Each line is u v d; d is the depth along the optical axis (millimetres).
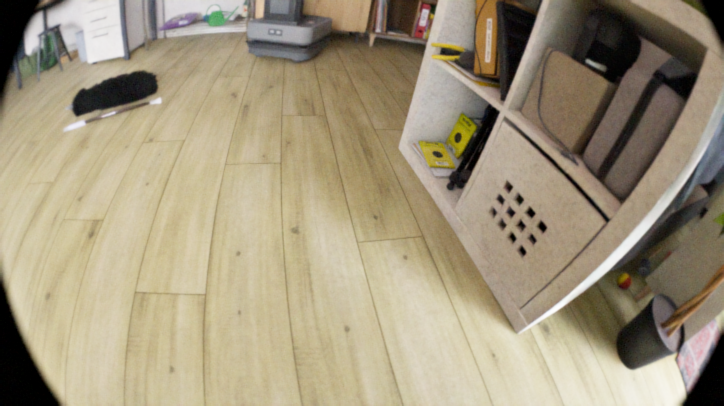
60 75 1319
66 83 1217
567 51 536
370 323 599
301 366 498
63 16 1348
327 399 455
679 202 499
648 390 442
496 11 584
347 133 1159
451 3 727
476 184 739
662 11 221
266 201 813
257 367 475
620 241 371
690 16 173
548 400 474
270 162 945
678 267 544
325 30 1790
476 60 705
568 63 460
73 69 1409
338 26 2124
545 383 510
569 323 646
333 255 720
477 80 696
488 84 704
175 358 435
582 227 451
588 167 479
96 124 933
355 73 1707
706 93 192
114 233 600
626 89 354
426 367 535
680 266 536
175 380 400
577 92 457
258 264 656
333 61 1828
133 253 579
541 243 549
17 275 354
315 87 1455
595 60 423
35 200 556
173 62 1543
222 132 1029
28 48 1248
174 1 1856
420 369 530
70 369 296
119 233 605
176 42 1901
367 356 539
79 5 1390
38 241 469
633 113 350
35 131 800
